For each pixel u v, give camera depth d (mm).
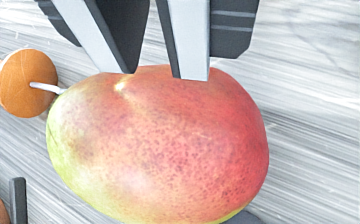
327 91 214
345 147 210
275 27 229
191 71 62
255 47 239
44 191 387
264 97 238
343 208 213
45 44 366
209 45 60
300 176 228
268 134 238
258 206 246
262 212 245
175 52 55
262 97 239
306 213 227
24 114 328
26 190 409
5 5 409
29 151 397
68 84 348
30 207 408
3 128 428
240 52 60
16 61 308
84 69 334
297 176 229
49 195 382
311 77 219
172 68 62
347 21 203
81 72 336
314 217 224
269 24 232
